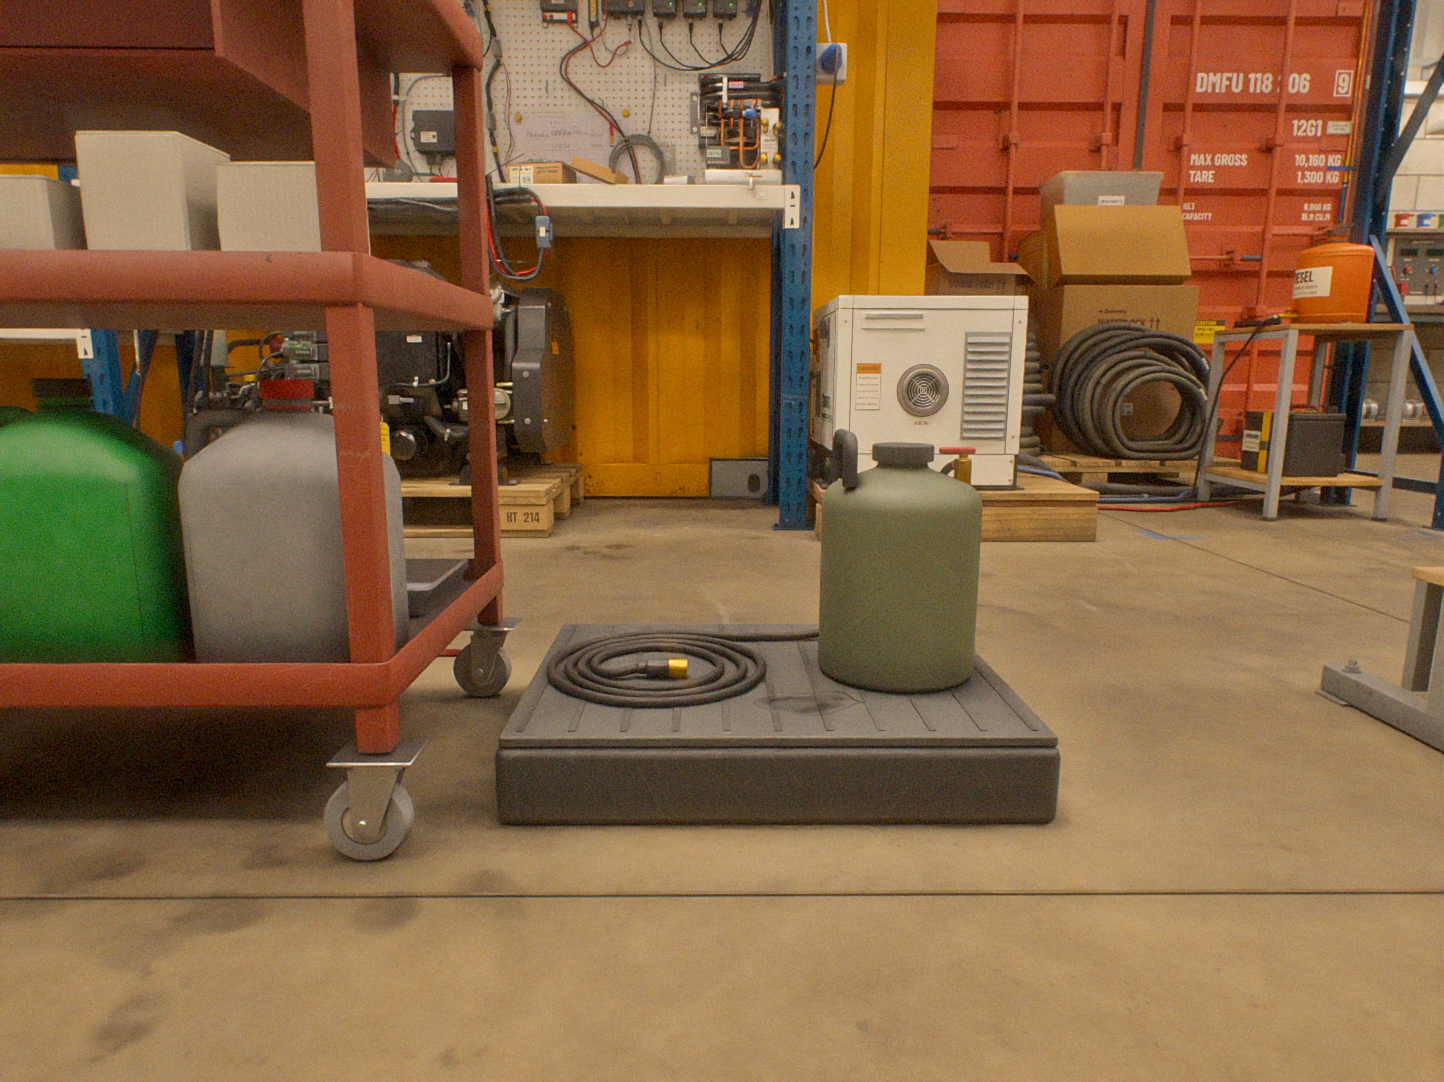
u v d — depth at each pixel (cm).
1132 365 362.3
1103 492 350.7
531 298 276.0
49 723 124.3
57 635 88.1
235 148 116.4
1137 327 381.6
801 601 192.6
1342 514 317.2
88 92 93.3
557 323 295.7
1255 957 75.3
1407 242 577.4
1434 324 593.7
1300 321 299.3
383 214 311.8
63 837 93.9
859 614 107.7
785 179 263.5
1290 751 116.7
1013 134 446.2
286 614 88.0
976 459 261.4
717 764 95.1
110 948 75.9
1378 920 80.6
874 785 95.8
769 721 99.4
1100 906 82.5
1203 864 89.6
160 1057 63.9
